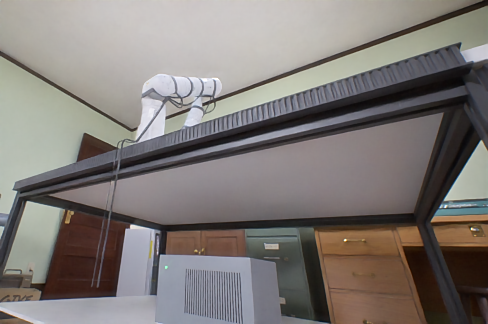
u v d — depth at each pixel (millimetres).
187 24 2497
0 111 2836
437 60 405
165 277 1061
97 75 3270
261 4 2260
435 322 1599
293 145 695
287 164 816
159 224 2118
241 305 844
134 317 1069
